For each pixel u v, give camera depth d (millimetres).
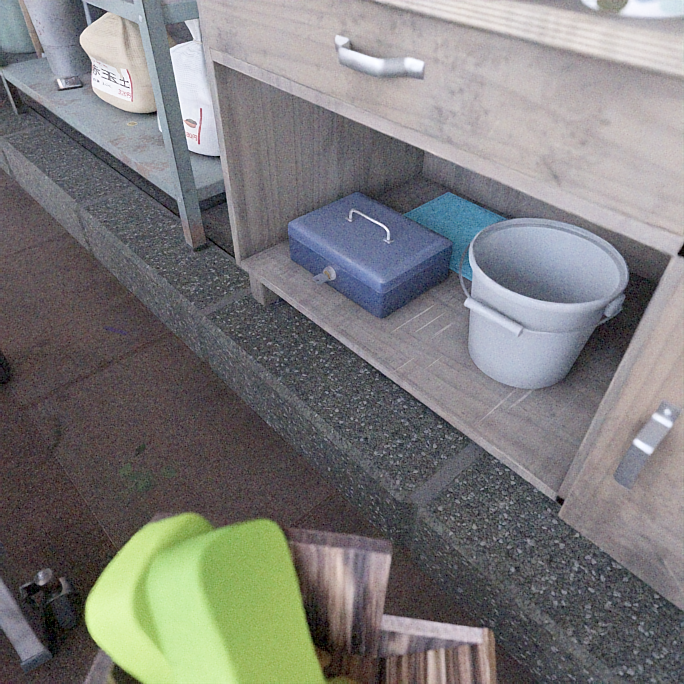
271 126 1010
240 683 358
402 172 1336
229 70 899
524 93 512
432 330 974
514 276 940
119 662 393
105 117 1554
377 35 606
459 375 896
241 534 406
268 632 393
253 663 373
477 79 541
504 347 827
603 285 839
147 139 1449
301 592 519
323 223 1063
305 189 1147
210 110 1268
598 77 458
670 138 439
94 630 383
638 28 394
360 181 1250
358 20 615
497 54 514
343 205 1112
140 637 368
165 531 414
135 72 1474
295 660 405
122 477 1054
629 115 454
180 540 417
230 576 383
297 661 406
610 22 405
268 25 729
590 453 638
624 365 571
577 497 687
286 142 1052
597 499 663
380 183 1301
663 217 471
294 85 751
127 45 1444
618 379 584
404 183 1363
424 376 894
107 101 1592
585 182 508
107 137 1457
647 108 442
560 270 909
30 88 1720
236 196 1037
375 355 928
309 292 1051
